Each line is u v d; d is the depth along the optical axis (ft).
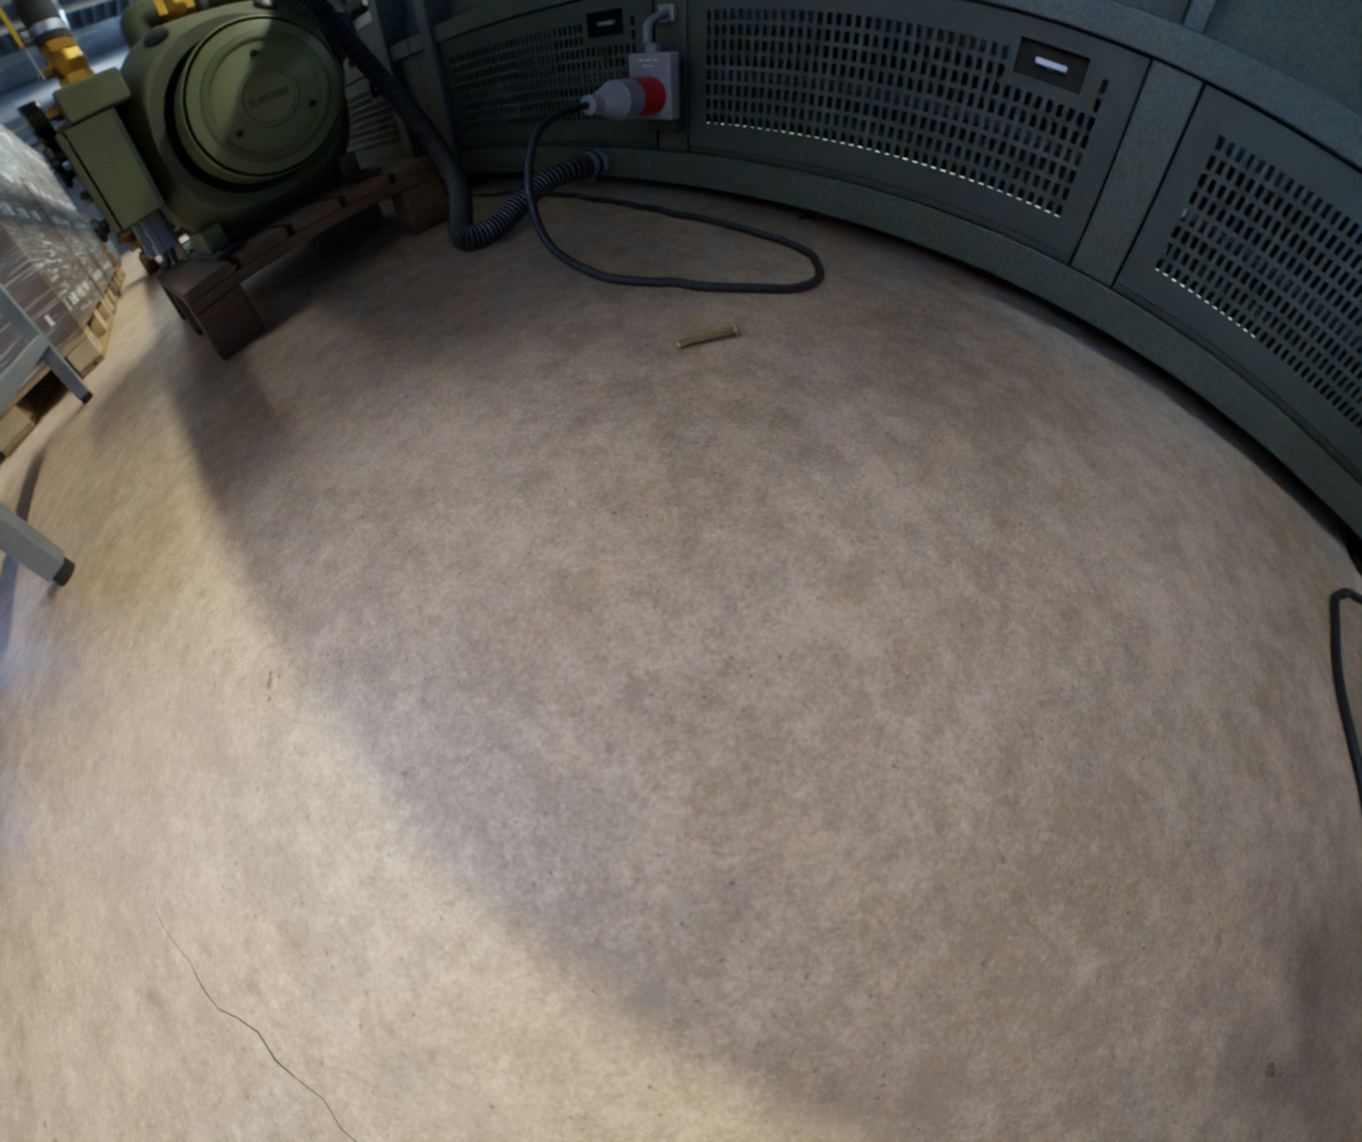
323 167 1.754
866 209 1.740
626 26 1.451
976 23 0.850
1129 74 0.677
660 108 1.656
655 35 1.453
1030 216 1.338
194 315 1.413
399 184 1.962
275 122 1.173
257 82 0.960
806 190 1.821
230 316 1.574
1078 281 1.389
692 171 2.031
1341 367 0.726
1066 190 1.331
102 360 2.348
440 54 1.900
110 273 4.692
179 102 0.755
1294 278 0.714
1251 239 0.762
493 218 1.922
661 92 1.569
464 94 2.284
